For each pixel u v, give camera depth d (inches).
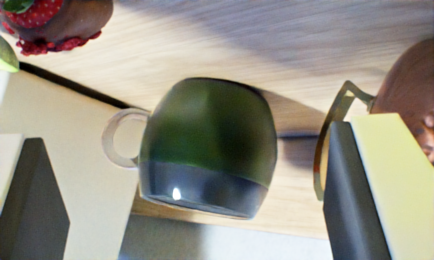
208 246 22.79
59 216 2.61
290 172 19.80
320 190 11.92
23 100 17.66
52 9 9.70
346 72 13.28
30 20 9.85
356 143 2.33
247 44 12.82
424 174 2.15
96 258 19.64
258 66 14.06
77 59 16.50
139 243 26.20
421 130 9.47
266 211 20.09
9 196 2.18
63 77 18.76
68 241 18.89
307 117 17.61
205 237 23.07
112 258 20.07
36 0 9.77
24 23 9.93
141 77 16.98
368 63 12.50
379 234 1.98
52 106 18.32
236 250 21.61
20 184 2.23
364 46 11.67
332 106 12.33
